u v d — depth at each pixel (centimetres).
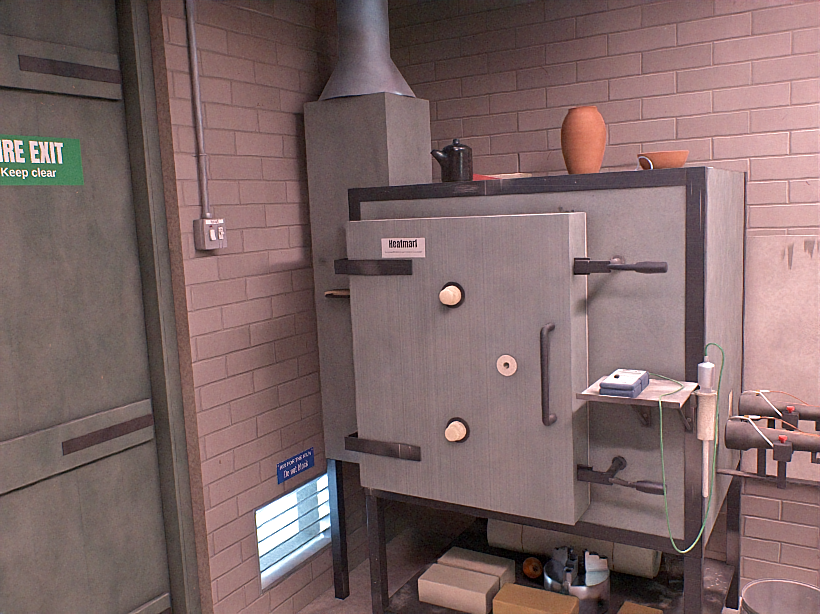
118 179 204.3
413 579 247.8
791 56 226.3
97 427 198.5
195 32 208.5
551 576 225.6
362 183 237.1
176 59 205.9
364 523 294.6
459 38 280.8
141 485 214.1
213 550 223.6
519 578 245.2
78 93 190.8
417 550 302.0
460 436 187.8
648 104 249.4
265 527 330.8
